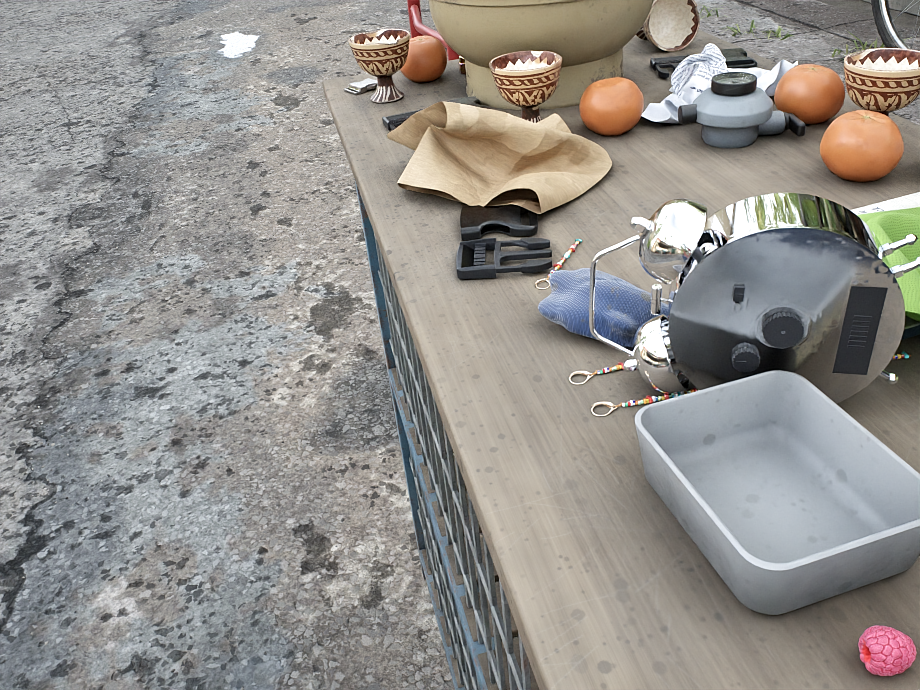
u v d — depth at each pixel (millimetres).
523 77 822
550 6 855
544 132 740
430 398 897
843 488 405
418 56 1051
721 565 362
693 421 430
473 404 500
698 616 360
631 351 490
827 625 350
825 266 412
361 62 991
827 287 418
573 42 883
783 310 430
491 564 687
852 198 684
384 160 858
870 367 438
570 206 722
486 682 853
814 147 781
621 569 385
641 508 416
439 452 891
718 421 435
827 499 404
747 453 436
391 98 1022
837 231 404
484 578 739
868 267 408
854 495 399
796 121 791
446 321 582
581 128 883
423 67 1056
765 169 749
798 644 344
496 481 442
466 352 547
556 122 795
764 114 774
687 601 367
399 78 1110
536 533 409
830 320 428
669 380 468
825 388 450
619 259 634
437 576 1380
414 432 1202
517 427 478
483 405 498
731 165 764
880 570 354
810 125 829
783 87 819
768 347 443
